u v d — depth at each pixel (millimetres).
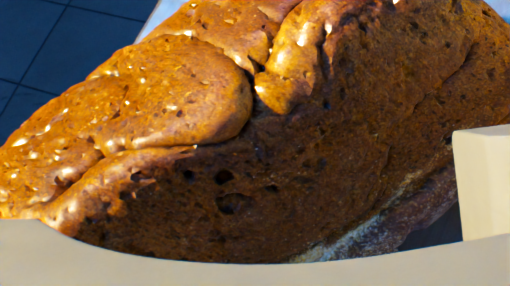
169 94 219
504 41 256
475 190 138
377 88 233
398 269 65
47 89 1377
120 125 216
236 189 216
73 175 208
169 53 235
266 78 221
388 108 237
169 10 360
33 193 206
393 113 238
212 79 218
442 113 249
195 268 68
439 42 240
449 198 257
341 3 226
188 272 67
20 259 74
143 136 209
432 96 247
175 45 238
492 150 125
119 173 201
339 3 226
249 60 224
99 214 197
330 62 223
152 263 70
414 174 250
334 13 225
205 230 213
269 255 228
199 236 213
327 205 234
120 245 201
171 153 206
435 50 240
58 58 1411
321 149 227
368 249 244
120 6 1456
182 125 209
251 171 217
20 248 79
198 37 239
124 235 200
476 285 60
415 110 244
